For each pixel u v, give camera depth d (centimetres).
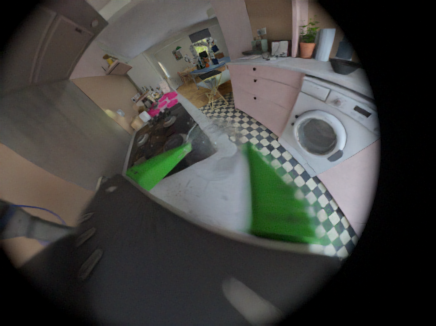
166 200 26.5
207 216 18.1
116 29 80.8
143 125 81.1
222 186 20.7
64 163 22.3
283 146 69.2
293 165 54.5
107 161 45.8
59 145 22.0
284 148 68.6
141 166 8.9
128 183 5.8
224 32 82.6
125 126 78.1
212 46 142.9
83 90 41.3
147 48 280.3
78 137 32.7
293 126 45.4
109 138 54.7
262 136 93.8
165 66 382.6
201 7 100.2
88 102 44.7
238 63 70.2
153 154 43.2
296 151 51.5
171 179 30.4
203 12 130.1
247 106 109.8
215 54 329.9
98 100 54.7
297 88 29.7
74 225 15.1
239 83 95.5
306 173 41.2
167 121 51.2
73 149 28.4
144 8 60.5
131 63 125.7
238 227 13.1
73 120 31.6
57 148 20.8
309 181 36.1
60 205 14.5
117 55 139.1
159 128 56.2
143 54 118.8
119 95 89.1
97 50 68.1
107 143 51.3
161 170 9.0
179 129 43.8
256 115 100.6
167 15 108.7
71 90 31.7
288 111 48.4
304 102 28.1
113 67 75.5
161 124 58.2
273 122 74.8
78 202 21.3
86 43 19.0
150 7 63.2
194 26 229.9
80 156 30.9
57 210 12.7
